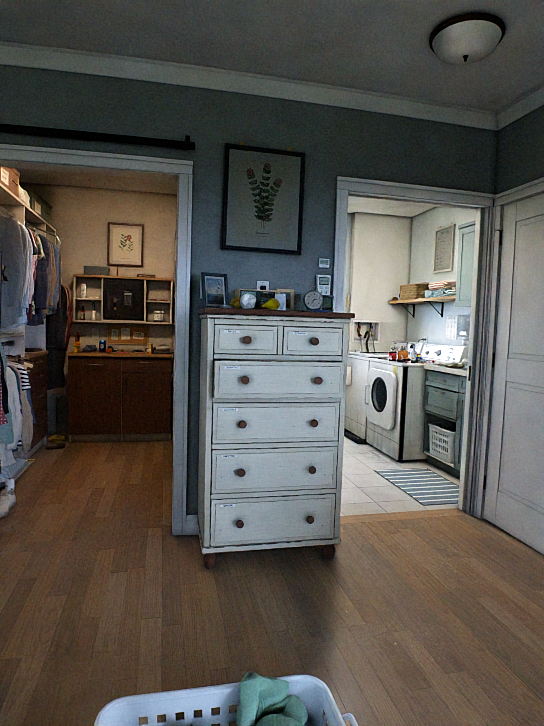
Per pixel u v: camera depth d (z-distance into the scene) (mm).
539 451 2599
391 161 2817
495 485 2944
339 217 2761
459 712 1476
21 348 3787
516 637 1858
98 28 2158
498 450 2925
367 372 4964
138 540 2624
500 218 2915
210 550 2299
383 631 1888
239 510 2318
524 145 2723
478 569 2405
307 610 2021
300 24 2098
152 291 5082
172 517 2753
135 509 3059
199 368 2668
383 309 5744
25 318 3390
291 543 2388
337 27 2110
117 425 4698
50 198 4786
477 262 3050
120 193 4930
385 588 2210
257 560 2447
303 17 2047
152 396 4750
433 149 2870
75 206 4845
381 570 2378
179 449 2667
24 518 2846
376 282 5696
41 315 3898
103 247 4937
